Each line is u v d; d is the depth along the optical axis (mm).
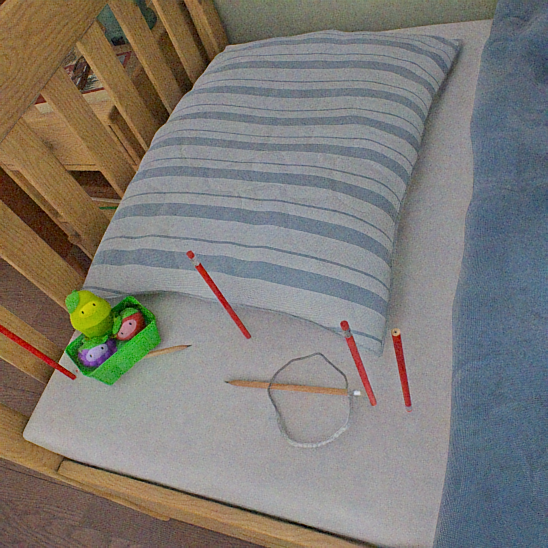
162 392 673
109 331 683
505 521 427
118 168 879
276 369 648
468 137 775
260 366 656
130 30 879
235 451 603
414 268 674
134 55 973
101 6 807
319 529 661
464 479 456
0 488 1260
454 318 563
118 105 873
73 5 755
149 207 728
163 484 735
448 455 494
